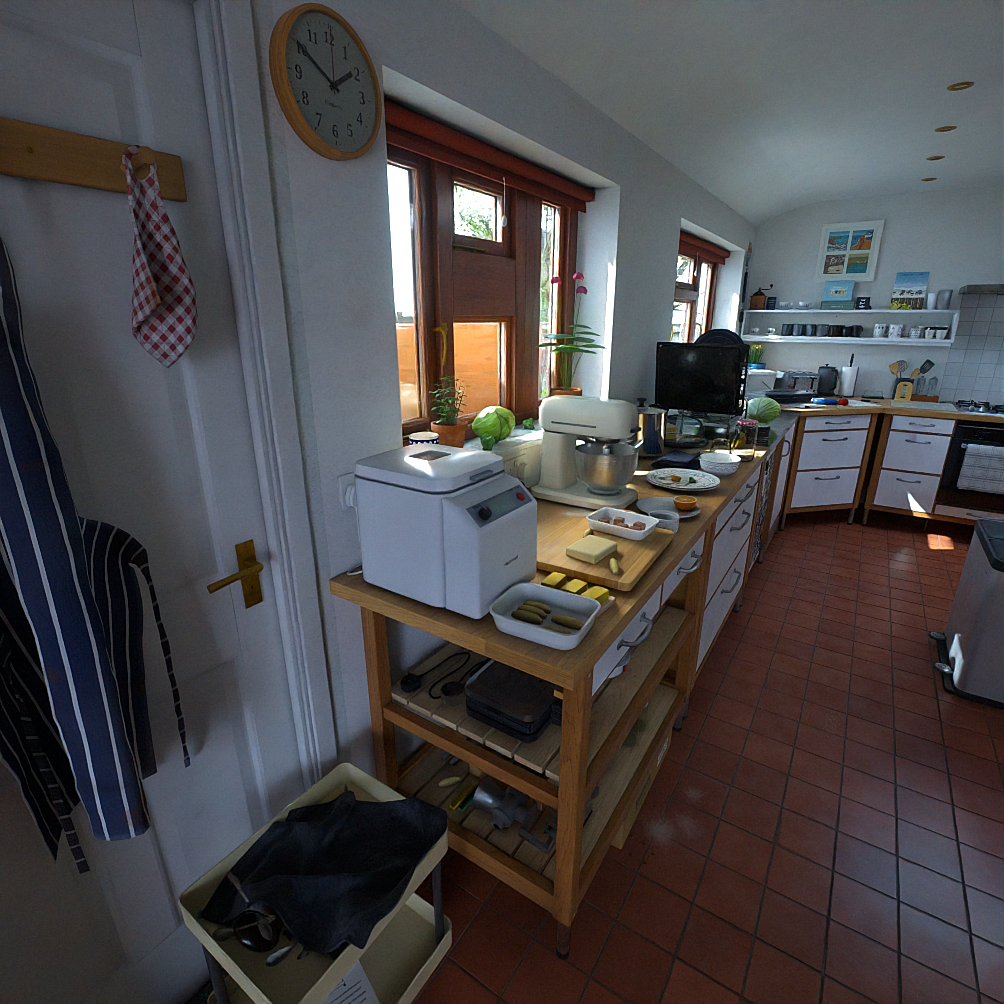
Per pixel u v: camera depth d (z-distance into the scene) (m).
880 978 1.275
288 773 1.359
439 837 1.149
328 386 1.201
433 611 1.156
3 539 0.782
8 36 0.721
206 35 0.886
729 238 3.848
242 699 1.219
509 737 1.325
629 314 2.559
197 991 1.240
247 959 0.976
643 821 1.690
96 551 0.902
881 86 2.142
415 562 1.149
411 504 1.110
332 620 1.332
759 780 1.840
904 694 2.260
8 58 0.722
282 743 1.326
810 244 4.354
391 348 1.338
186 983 1.212
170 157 0.887
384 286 1.284
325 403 1.202
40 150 0.751
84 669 0.797
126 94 0.843
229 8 0.883
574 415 1.755
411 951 1.264
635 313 2.619
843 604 2.980
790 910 1.429
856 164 3.234
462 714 1.402
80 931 1.002
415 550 1.139
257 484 1.148
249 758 1.263
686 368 2.807
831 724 2.094
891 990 1.251
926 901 1.446
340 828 1.213
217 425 1.053
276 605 1.241
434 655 1.649
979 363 3.965
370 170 1.191
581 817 1.182
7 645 0.815
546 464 1.867
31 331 0.800
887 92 2.198
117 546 0.935
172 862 1.142
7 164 0.725
